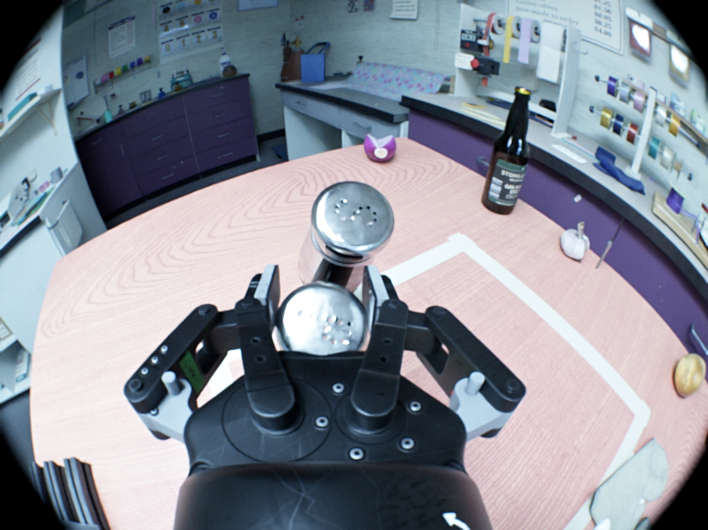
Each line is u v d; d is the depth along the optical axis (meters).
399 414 0.074
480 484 0.177
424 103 0.771
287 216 0.460
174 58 1.862
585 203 0.499
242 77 1.961
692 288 0.264
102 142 1.524
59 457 0.119
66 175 0.710
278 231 0.430
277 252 0.395
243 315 0.109
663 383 0.194
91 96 1.489
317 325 0.141
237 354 0.277
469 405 0.084
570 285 0.346
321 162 0.617
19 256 0.461
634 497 0.092
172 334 0.092
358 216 0.163
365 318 0.149
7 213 0.443
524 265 0.378
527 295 0.336
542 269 0.371
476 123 0.652
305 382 0.083
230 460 0.055
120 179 1.825
